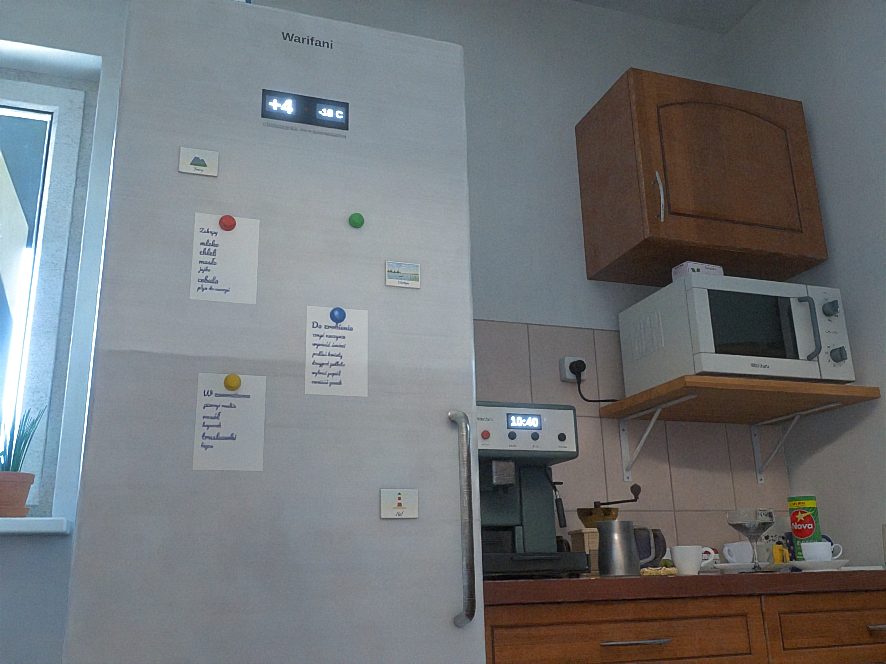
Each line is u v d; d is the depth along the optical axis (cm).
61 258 196.3
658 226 205.2
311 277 130.5
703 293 194.5
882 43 214.6
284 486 120.0
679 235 206.7
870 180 215.2
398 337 132.5
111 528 110.9
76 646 105.7
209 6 138.0
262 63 138.3
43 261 194.7
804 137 231.6
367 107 142.7
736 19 271.1
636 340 216.0
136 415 116.0
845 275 221.1
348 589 118.9
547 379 218.2
